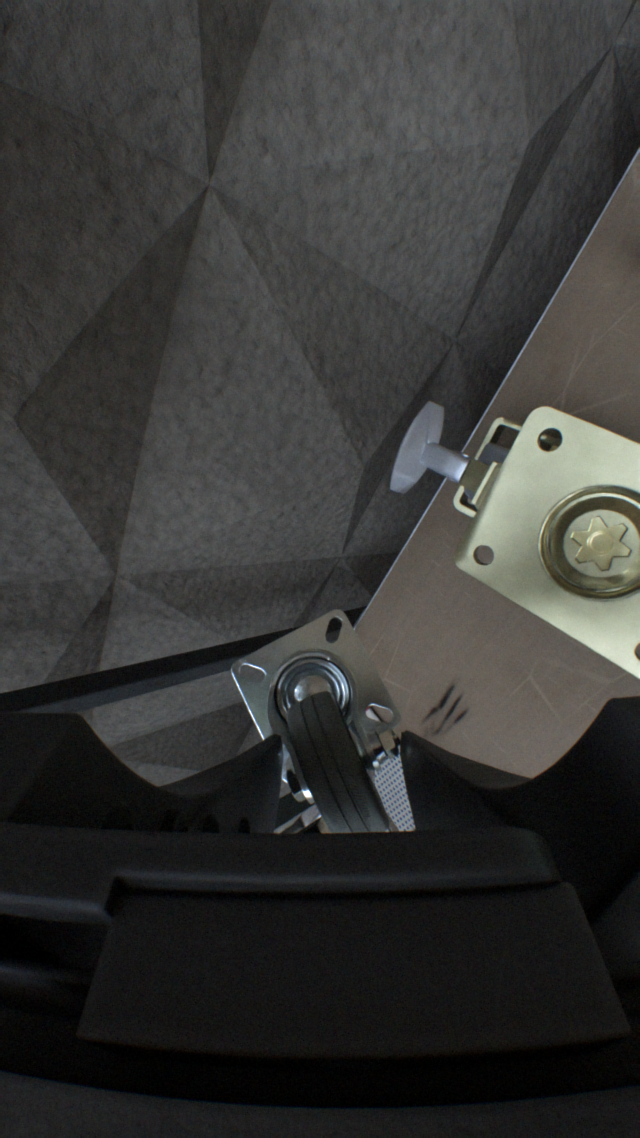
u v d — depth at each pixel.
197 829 0.063
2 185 0.160
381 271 0.321
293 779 0.135
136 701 0.487
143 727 0.531
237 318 0.275
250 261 0.255
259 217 0.245
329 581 0.599
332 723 0.125
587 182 0.372
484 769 0.085
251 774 0.098
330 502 0.445
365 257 0.304
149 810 0.051
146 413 0.286
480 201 0.305
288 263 0.272
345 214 0.269
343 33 0.192
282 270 0.272
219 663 0.375
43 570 0.310
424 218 0.298
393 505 0.558
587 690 0.322
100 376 0.238
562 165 0.349
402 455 0.253
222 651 0.385
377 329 0.353
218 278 0.253
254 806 0.100
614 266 0.279
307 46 0.190
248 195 0.232
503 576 0.222
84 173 0.178
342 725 0.125
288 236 0.263
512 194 0.316
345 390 0.360
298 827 1.786
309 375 0.329
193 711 0.585
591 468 0.189
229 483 0.359
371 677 0.187
